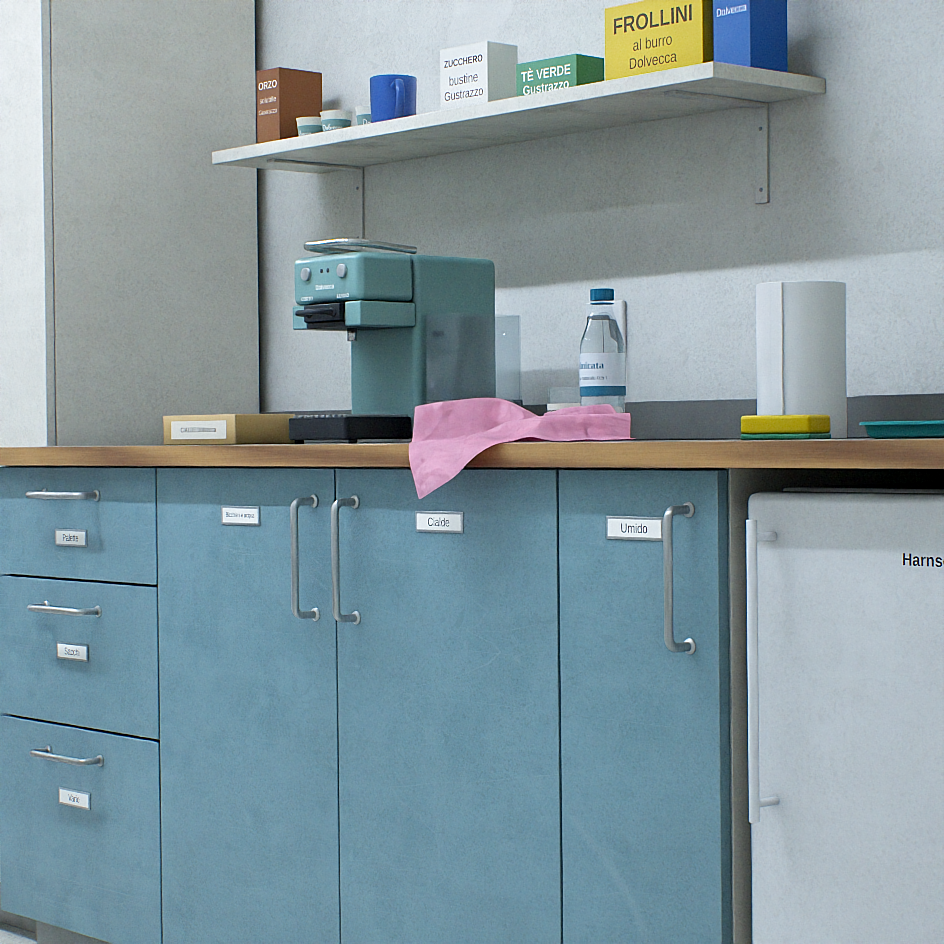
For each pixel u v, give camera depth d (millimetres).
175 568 3405
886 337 3140
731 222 3355
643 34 3287
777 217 3287
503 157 3735
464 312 3481
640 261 3499
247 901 3278
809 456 2426
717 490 2566
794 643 2502
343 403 4073
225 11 4163
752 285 3325
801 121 3249
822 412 2956
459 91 3596
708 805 2584
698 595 2590
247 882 3277
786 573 2509
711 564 2574
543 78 3466
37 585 3715
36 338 3936
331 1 4079
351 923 3092
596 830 2724
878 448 2355
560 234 3635
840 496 2453
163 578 3430
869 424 2565
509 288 3730
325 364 4111
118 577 3527
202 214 4130
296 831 3185
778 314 2961
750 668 2494
